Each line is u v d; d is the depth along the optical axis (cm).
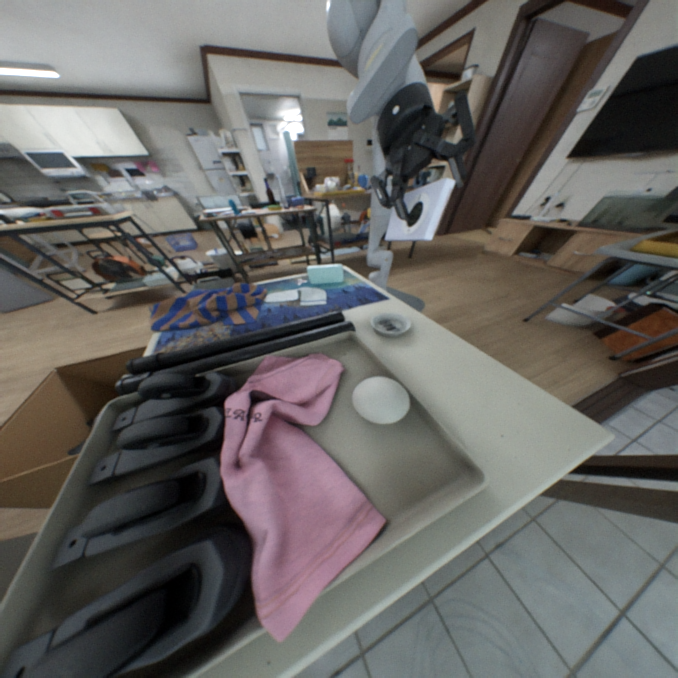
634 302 125.3
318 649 12.9
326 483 18.8
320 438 23.1
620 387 84.4
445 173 240.6
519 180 281.2
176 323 42.9
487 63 184.5
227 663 12.6
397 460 20.9
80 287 147.5
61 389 56.1
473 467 18.8
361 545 15.3
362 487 19.2
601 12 188.3
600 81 140.3
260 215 138.3
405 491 18.8
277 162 432.9
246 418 21.0
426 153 24.4
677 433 70.0
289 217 519.5
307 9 171.9
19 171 321.6
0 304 165.1
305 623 13.6
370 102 22.7
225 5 163.3
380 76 20.5
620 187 151.9
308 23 187.1
